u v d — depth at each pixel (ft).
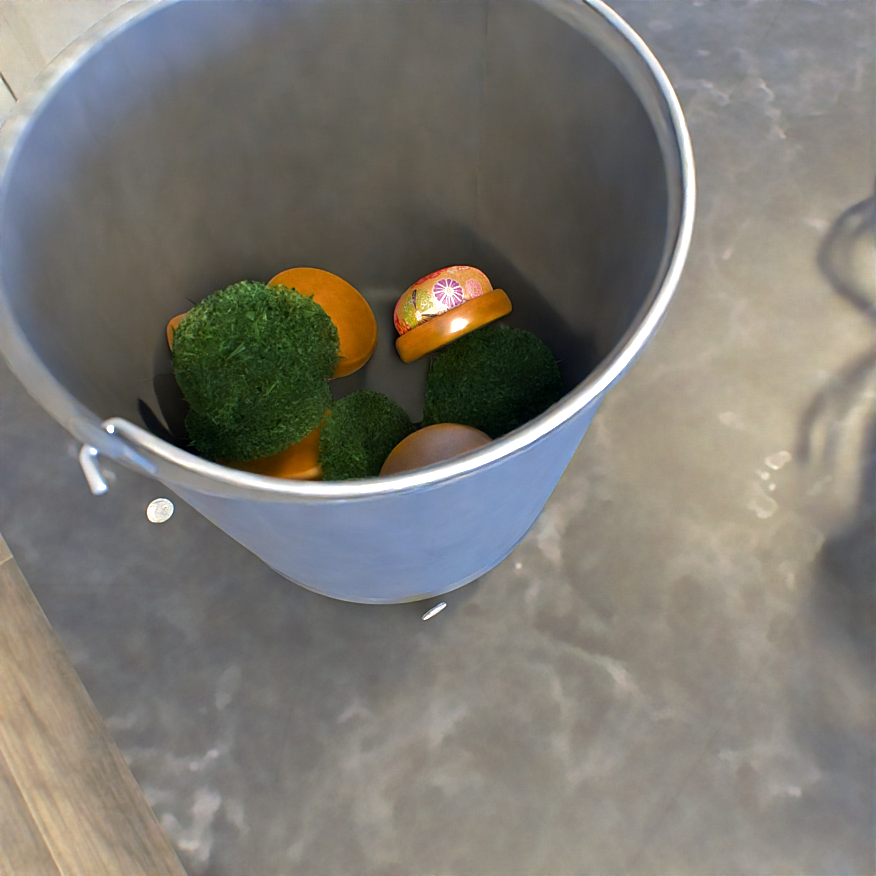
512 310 1.888
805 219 2.140
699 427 1.897
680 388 1.939
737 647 1.690
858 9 2.460
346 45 1.420
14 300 1.043
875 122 2.276
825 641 1.694
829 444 1.876
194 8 1.276
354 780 1.593
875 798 1.571
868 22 2.437
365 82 1.490
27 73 4.489
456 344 1.744
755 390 1.935
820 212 2.149
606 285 1.422
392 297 2.011
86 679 1.676
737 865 1.527
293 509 1.005
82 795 3.849
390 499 0.908
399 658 1.686
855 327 2.004
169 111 1.376
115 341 1.402
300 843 1.549
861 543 1.779
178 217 1.528
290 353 1.442
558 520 1.806
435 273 1.730
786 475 1.846
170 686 1.669
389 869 1.529
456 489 1.021
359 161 1.656
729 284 2.059
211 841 1.552
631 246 1.273
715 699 1.649
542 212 1.570
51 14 4.306
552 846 1.543
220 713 1.646
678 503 1.820
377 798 1.579
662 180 1.115
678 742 1.616
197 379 1.398
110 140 1.306
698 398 1.928
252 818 1.567
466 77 1.434
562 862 1.532
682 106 2.307
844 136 2.256
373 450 1.648
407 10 1.353
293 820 1.565
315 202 1.729
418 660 1.684
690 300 2.041
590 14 1.210
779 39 2.413
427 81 1.471
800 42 2.407
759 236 2.119
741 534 1.790
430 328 1.671
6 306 1.014
